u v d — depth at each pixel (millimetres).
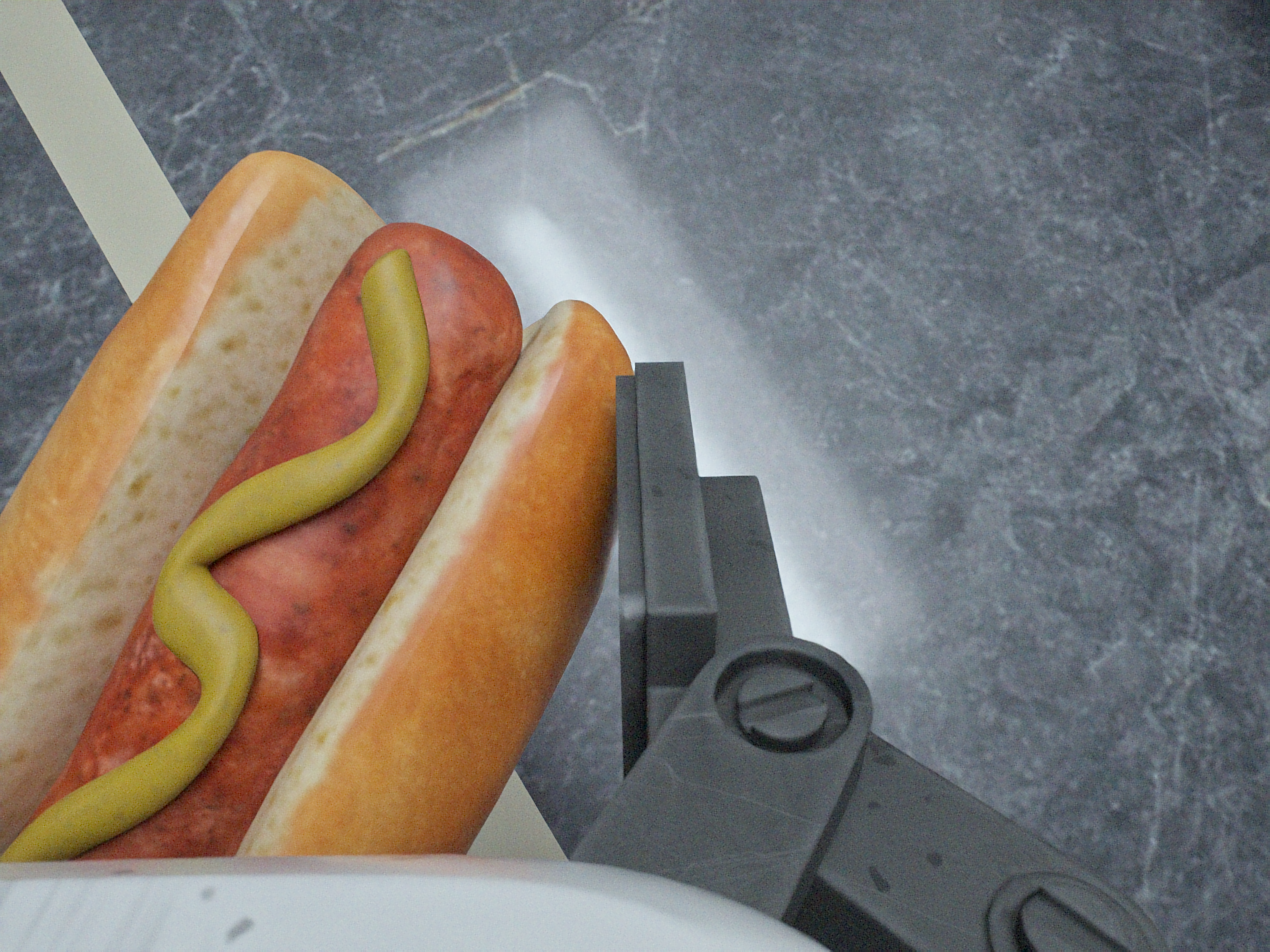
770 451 314
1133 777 296
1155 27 347
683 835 57
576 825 290
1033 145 337
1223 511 313
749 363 320
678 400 92
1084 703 300
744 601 81
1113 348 323
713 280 325
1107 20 348
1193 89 343
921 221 331
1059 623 305
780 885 54
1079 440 317
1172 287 328
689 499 79
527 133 335
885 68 342
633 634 71
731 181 333
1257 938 288
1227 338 325
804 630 303
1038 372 321
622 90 339
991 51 344
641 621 71
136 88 335
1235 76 344
